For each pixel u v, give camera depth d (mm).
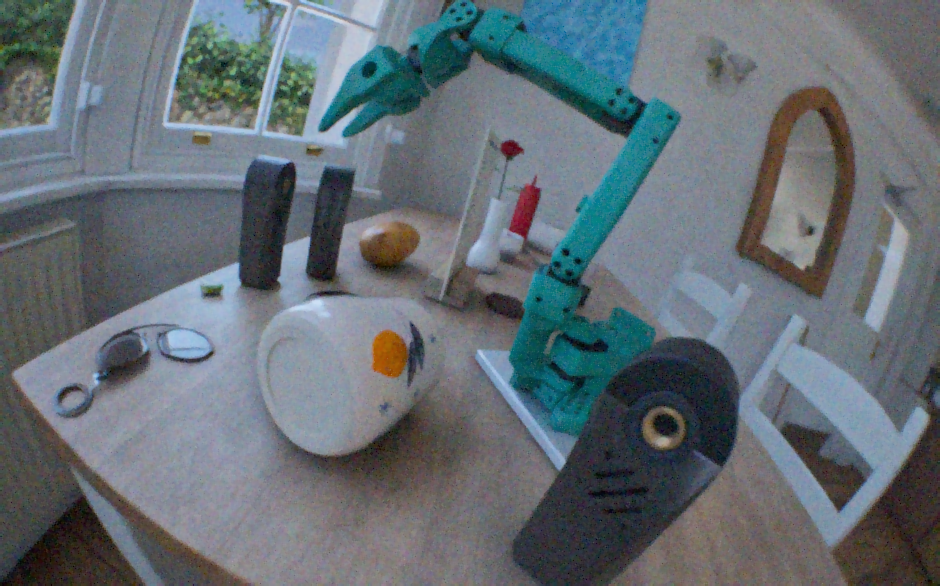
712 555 172
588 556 129
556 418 261
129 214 627
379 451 215
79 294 483
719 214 1446
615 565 121
